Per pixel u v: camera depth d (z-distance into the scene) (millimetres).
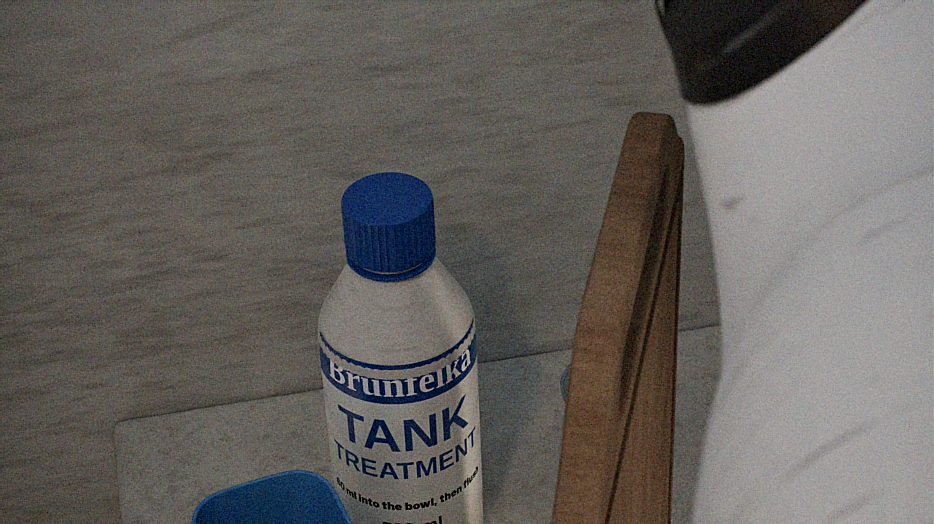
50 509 1086
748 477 267
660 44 989
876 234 295
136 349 1034
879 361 261
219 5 926
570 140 1013
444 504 930
